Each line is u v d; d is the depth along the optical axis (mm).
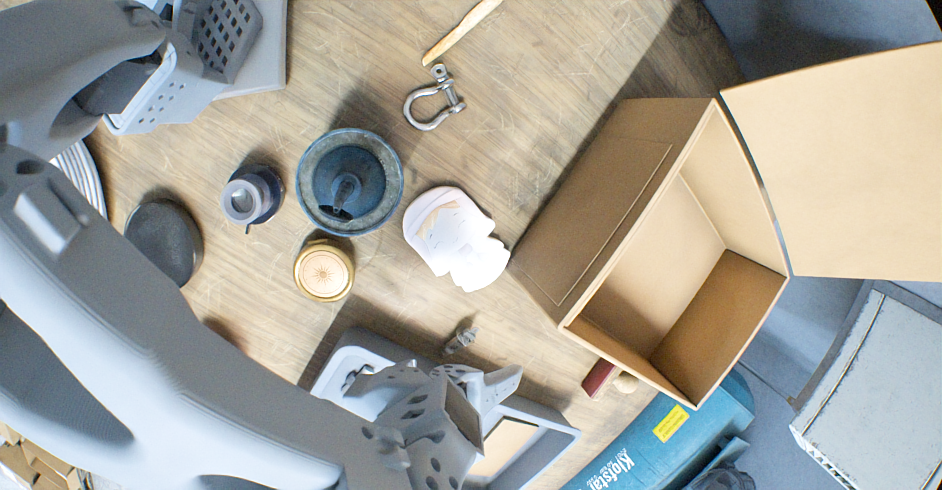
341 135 192
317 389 256
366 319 299
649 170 207
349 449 72
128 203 206
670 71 281
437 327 319
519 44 245
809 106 134
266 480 55
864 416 251
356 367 308
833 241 204
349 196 186
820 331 681
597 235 222
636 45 264
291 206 249
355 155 193
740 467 1110
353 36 215
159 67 99
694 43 275
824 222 197
